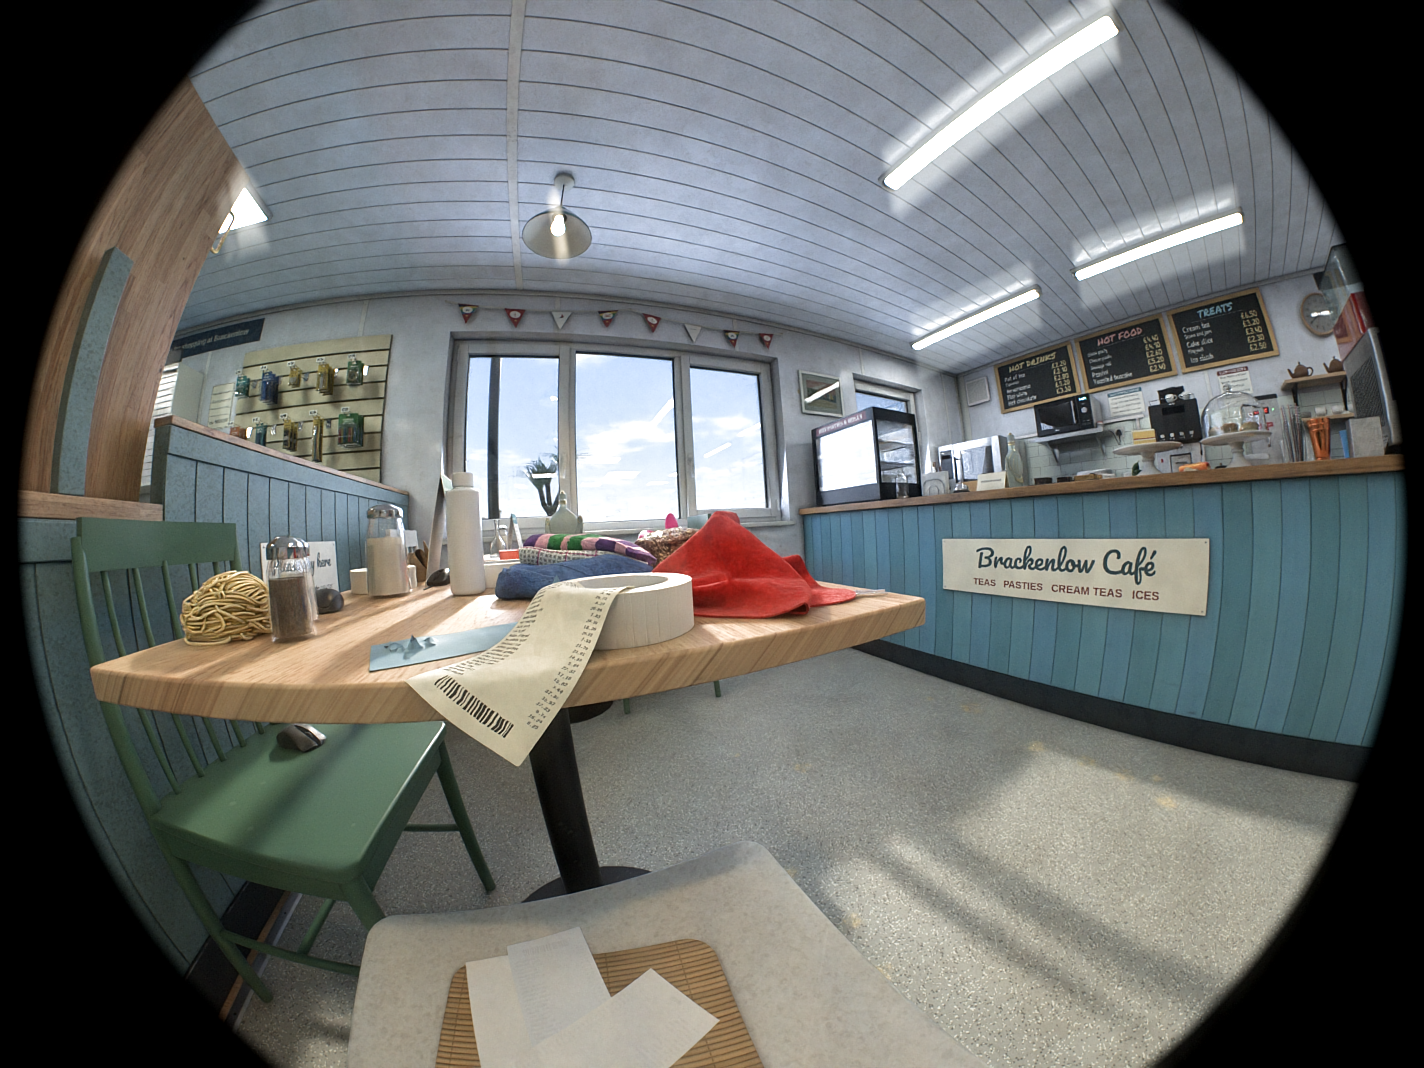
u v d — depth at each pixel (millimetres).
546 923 237
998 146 915
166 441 308
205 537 372
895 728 1280
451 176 1030
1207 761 509
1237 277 879
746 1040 133
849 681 1772
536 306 2004
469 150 935
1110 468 2235
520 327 1972
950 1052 91
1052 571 1155
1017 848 593
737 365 2622
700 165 1226
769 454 2709
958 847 660
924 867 630
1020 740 1015
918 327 2628
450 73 588
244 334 1229
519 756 174
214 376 1153
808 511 2583
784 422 2662
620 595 232
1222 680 546
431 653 212
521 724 179
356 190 893
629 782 1083
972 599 1505
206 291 868
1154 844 397
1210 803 383
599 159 1136
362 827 298
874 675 1806
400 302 1675
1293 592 357
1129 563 881
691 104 919
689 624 271
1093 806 611
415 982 137
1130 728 816
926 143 988
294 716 133
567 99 828
